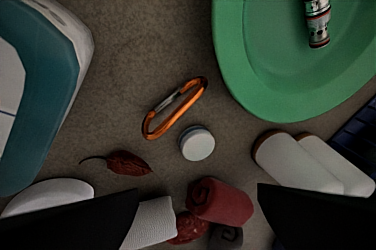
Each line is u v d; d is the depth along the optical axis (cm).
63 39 7.9
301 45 20.3
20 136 8.8
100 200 7.2
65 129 17.7
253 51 19.1
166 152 22.7
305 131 28.6
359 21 20.4
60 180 19.2
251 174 30.1
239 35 15.5
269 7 17.3
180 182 26.1
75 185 19.0
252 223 38.7
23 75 7.7
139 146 21.1
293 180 20.8
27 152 9.4
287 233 7.5
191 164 25.0
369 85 27.7
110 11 14.3
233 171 28.3
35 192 18.1
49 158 18.7
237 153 26.6
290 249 7.4
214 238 31.1
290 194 7.1
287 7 17.6
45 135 9.4
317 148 25.4
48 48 7.6
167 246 33.5
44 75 7.9
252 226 39.4
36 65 7.6
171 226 21.7
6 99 7.9
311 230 6.1
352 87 21.8
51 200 18.0
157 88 18.4
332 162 23.5
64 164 19.5
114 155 19.7
